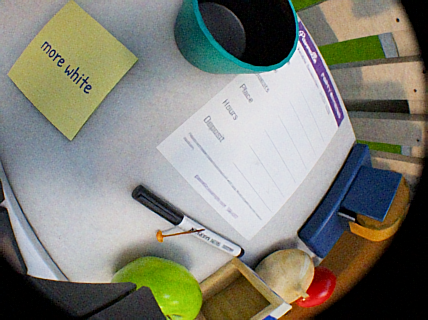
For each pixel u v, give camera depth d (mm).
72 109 132
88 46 134
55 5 128
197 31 109
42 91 124
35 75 121
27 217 124
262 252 206
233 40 176
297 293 143
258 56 157
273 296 122
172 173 167
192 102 170
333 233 215
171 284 115
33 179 128
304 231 215
